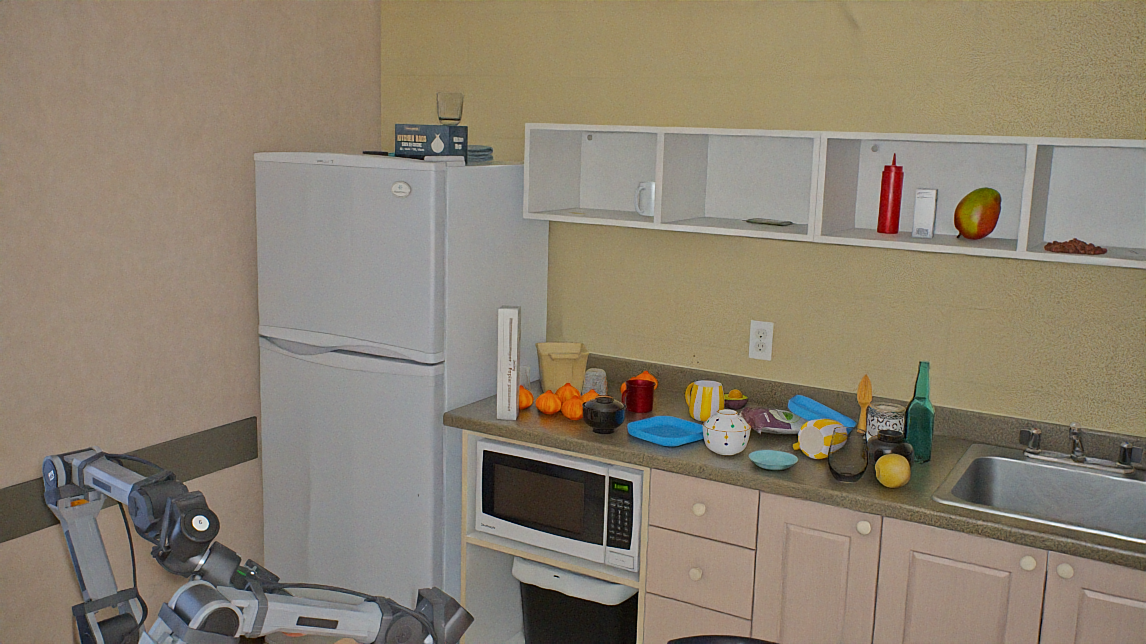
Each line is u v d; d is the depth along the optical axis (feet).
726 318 10.470
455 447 10.114
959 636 7.722
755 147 10.044
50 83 8.793
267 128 10.861
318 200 9.972
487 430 9.524
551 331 11.536
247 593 4.438
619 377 11.105
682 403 10.338
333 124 11.670
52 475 5.769
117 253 9.518
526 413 9.823
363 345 9.942
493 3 11.339
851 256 9.756
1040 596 7.395
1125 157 8.498
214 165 10.335
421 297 9.590
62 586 9.428
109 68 9.242
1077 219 8.734
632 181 10.751
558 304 11.442
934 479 8.283
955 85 9.100
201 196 10.243
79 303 9.250
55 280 9.031
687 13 10.242
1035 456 8.777
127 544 9.968
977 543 7.563
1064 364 8.966
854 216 9.630
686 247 10.584
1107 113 8.549
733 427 8.629
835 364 9.976
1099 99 8.564
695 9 10.194
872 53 9.415
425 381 9.710
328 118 11.594
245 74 10.537
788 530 8.295
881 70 9.396
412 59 11.982
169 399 10.191
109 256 9.451
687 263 10.602
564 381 10.516
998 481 8.851
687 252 10.586
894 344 9.667
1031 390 9.128
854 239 8.688
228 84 10.370
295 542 10.801
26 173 8.703
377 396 9.958
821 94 9.692
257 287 10.988
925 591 7.803
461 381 10.075
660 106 10.518
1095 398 8.881
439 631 4.957
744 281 10.320
